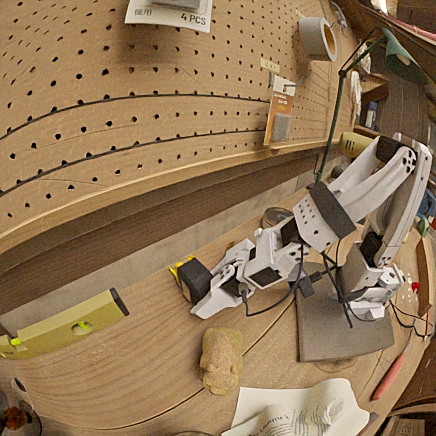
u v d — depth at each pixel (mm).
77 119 118
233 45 177
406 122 850
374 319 191
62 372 127
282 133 276
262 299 272
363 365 149
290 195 597
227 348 159
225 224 403
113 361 172
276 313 250
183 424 113
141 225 255
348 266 205
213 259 345
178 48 142
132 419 105
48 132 104
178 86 166
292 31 219
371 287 190
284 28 205
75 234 189
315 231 149
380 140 119
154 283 291
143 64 131
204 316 213
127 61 120
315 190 168
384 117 1019
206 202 329
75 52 81
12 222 102
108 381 145
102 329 208
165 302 262
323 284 272
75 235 190
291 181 554
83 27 67
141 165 186
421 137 765
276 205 524
